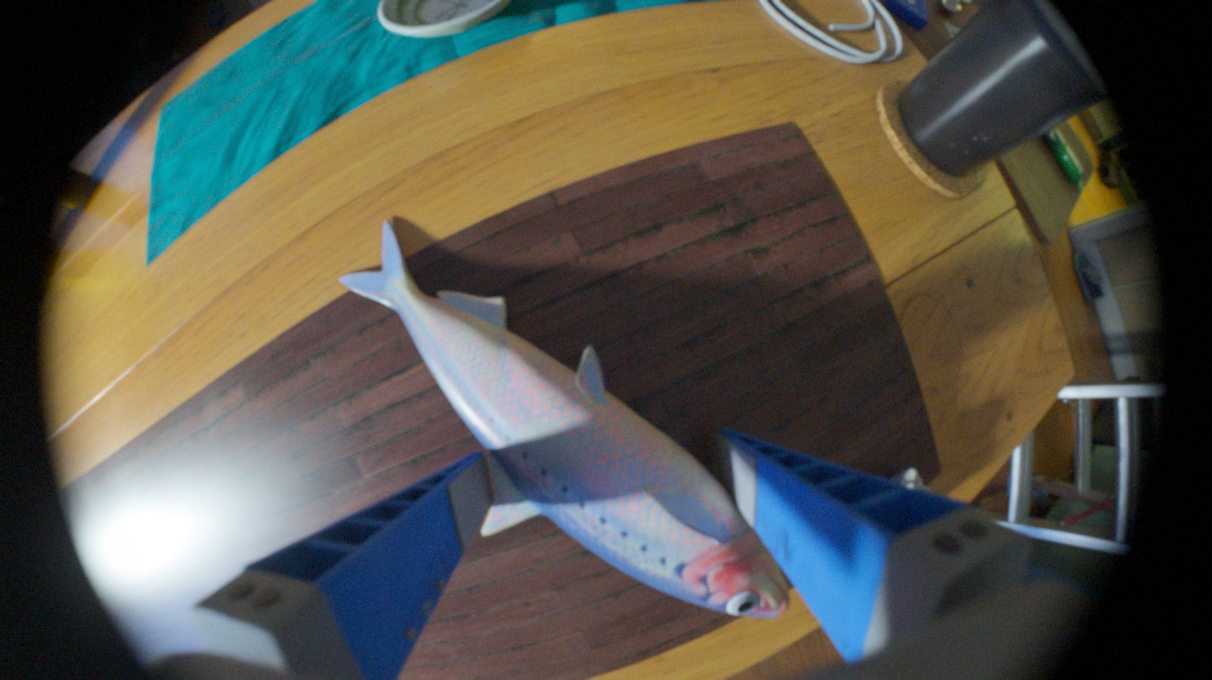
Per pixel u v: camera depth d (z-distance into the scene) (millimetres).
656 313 151
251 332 145
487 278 151
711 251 155
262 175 156
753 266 155
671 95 166
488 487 130
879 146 169
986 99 107
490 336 131
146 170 155
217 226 151
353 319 147
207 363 142
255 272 149
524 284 151
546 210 155
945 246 164
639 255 154
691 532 106
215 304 146
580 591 137
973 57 102
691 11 177
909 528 52
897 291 158
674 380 149
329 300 149
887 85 171
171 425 135
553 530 140
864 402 150
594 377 122
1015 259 167
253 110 161
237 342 144
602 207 156
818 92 172
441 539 86
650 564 109
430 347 134
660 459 114
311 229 152
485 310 140
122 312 142
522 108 163
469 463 118
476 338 130
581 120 162
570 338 149
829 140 167
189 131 158
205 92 163
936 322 157
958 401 153
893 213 164
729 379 149
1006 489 878
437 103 162
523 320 149
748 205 159
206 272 148
